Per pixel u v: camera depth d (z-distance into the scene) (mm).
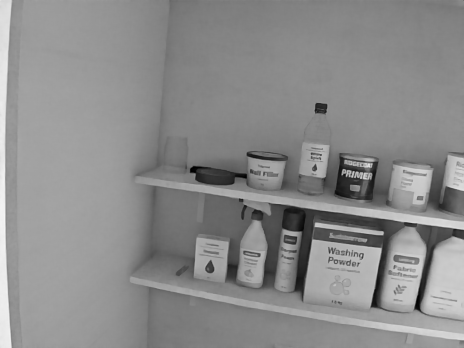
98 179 984
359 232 1073
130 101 1099
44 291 812
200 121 1308
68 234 881
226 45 1256
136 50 1090
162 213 1382
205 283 1198
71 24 788
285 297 1155
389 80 1167
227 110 1284
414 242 1076
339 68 1193
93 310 1032
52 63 749
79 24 815
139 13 1073
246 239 1182
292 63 1221
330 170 1241
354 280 1093
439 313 1082
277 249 1312
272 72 1238
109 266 1098
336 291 1106
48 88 749
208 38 1265
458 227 971
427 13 1116
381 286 1119
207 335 1411
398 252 1084
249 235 1181
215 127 1300
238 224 1329
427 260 1212
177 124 1326
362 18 1158
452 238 1085
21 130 691
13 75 651
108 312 1121
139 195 1242
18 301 731
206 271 1215
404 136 1179
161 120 1336
